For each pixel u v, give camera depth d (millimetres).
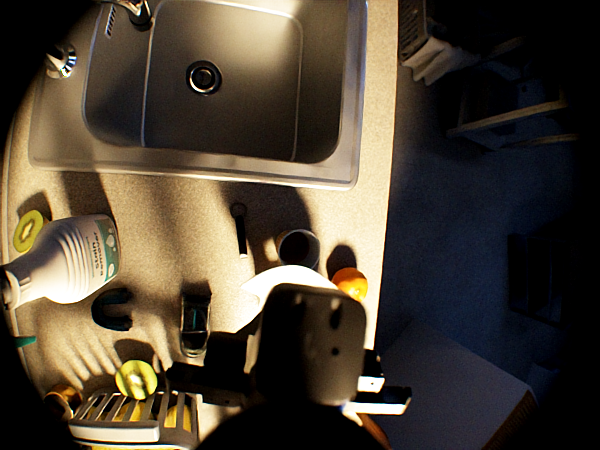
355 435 73
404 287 1577
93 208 347
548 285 1751
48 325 342
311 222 432
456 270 1674
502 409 912
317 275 329
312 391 110
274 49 611
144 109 552
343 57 419
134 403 340
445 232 1617
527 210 1818
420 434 1081
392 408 175
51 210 331
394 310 1575
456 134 1449
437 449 980
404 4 1333
